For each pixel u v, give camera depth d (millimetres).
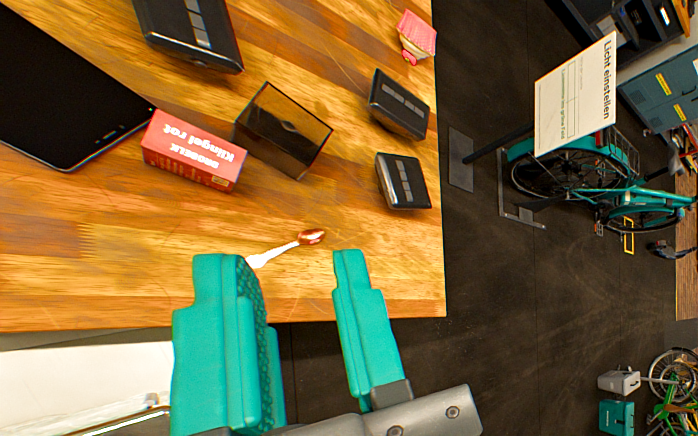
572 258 2422
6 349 671
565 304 2354
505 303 1859
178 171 373
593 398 2709
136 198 360
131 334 435
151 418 318
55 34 319
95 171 339
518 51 1919
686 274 5067
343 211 526
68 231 326
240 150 386
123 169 353
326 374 1145
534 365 2077
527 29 1981
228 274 105
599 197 2070
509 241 1878
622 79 2723
